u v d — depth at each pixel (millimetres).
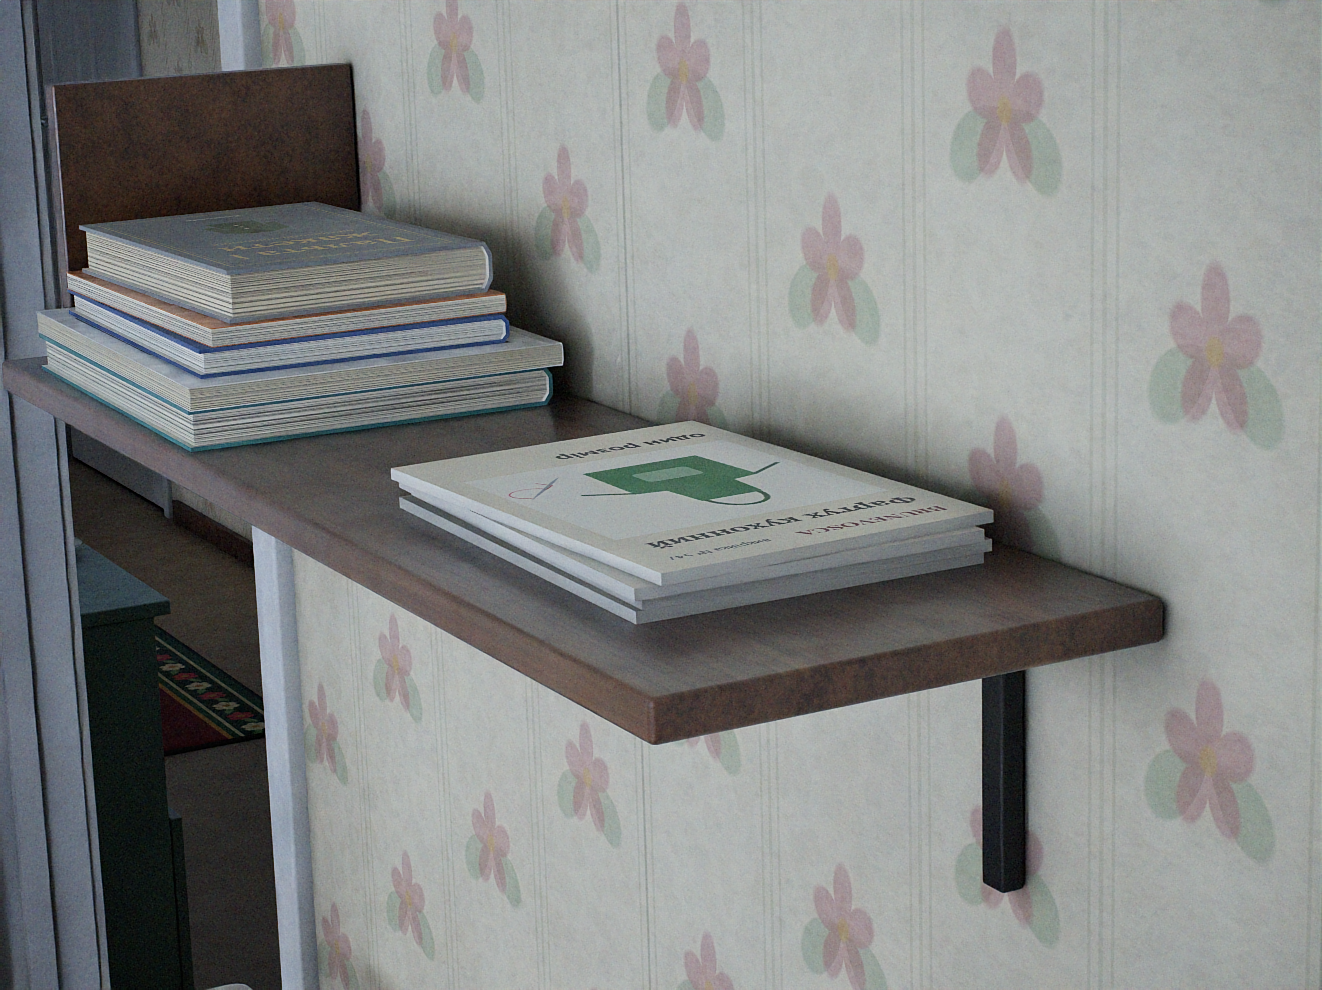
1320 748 1025
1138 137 1069
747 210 1333
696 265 1383
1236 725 1066
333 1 1740
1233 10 1011
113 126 1658
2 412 2792
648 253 1425
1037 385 1148
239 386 1404
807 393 1308
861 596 1105
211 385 1397
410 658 1777
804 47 1269
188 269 1471
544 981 1664
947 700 1239
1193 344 1057
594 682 1020
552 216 1515
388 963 1885
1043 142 1122
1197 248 1047
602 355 1486
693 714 993
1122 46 1070
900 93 1206
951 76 1171
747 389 1356
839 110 1250
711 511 1165
